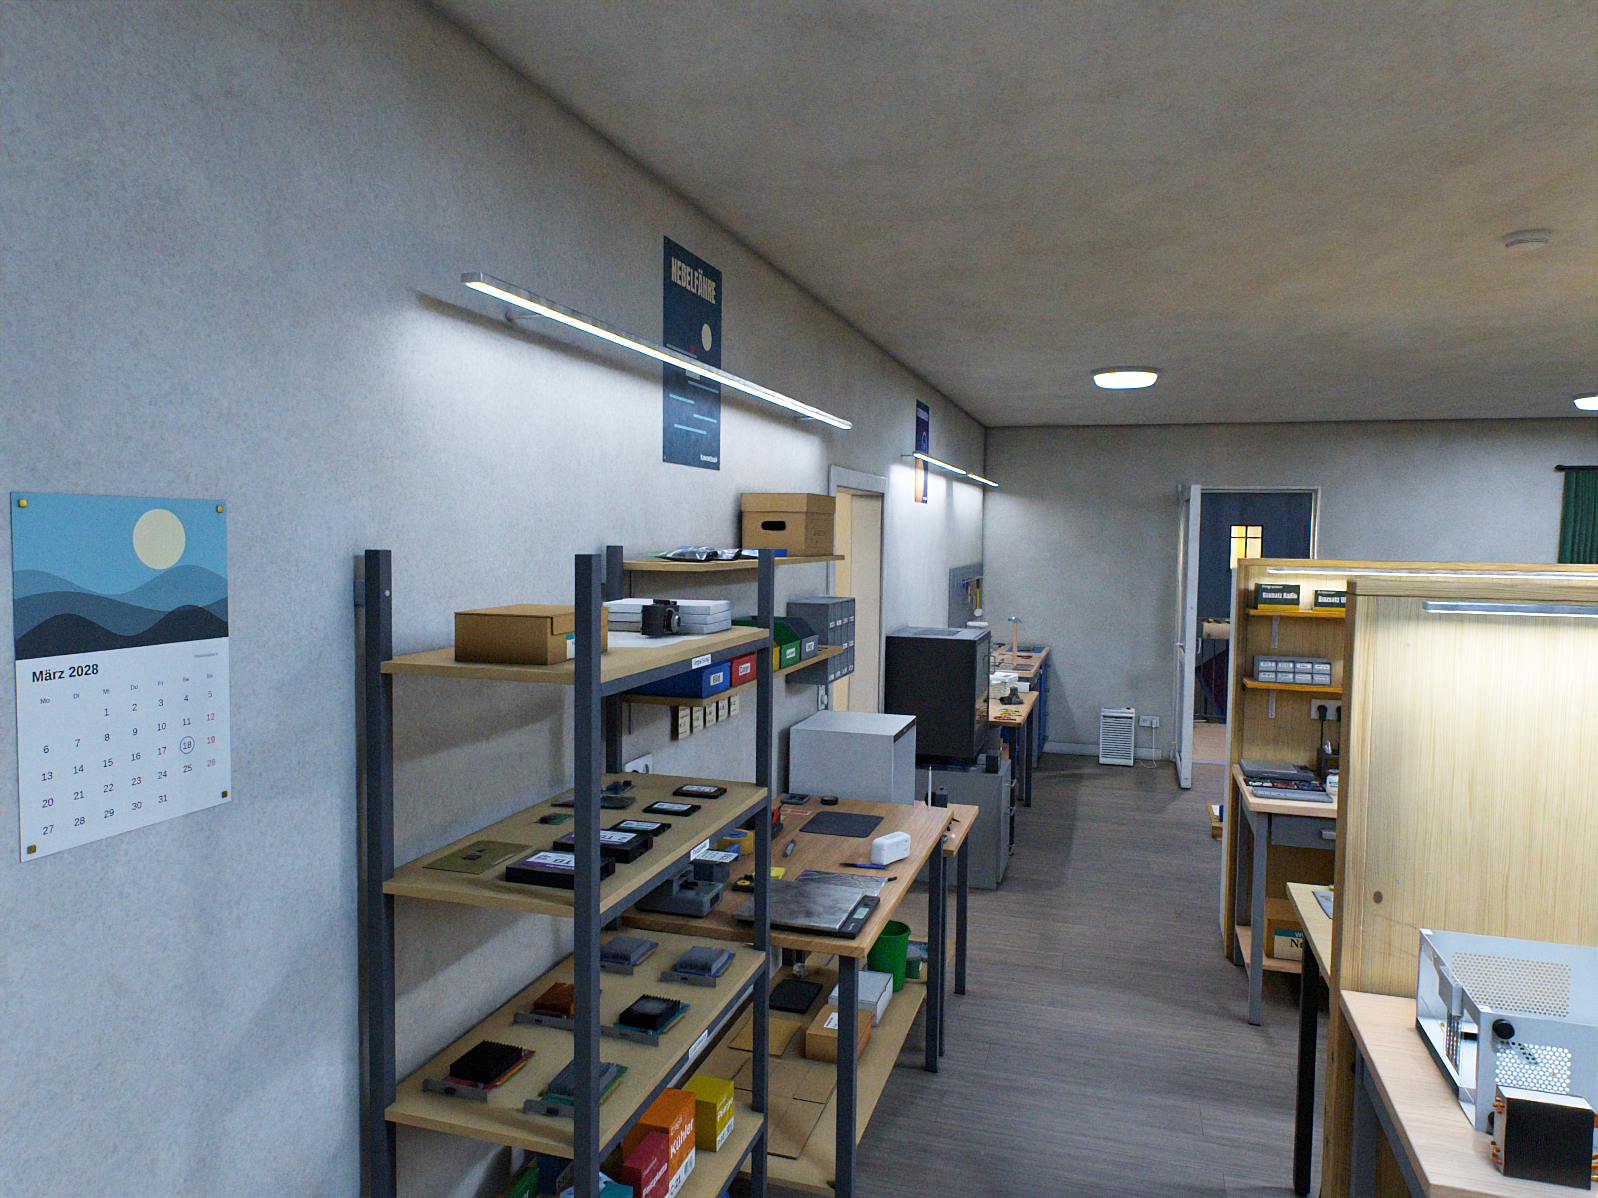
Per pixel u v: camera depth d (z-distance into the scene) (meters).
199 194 1.415
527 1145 1.672
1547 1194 1.563
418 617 1.879
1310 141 2.449
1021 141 2.473
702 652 2.015
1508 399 6.858
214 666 1.459
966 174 2.705
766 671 2.395
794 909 2.561
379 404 1.766
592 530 2.480
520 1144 1.676
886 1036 3.255
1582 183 2.712
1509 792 2.164
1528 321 4.420
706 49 2.021
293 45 1.564
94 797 1.294
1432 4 1.816
